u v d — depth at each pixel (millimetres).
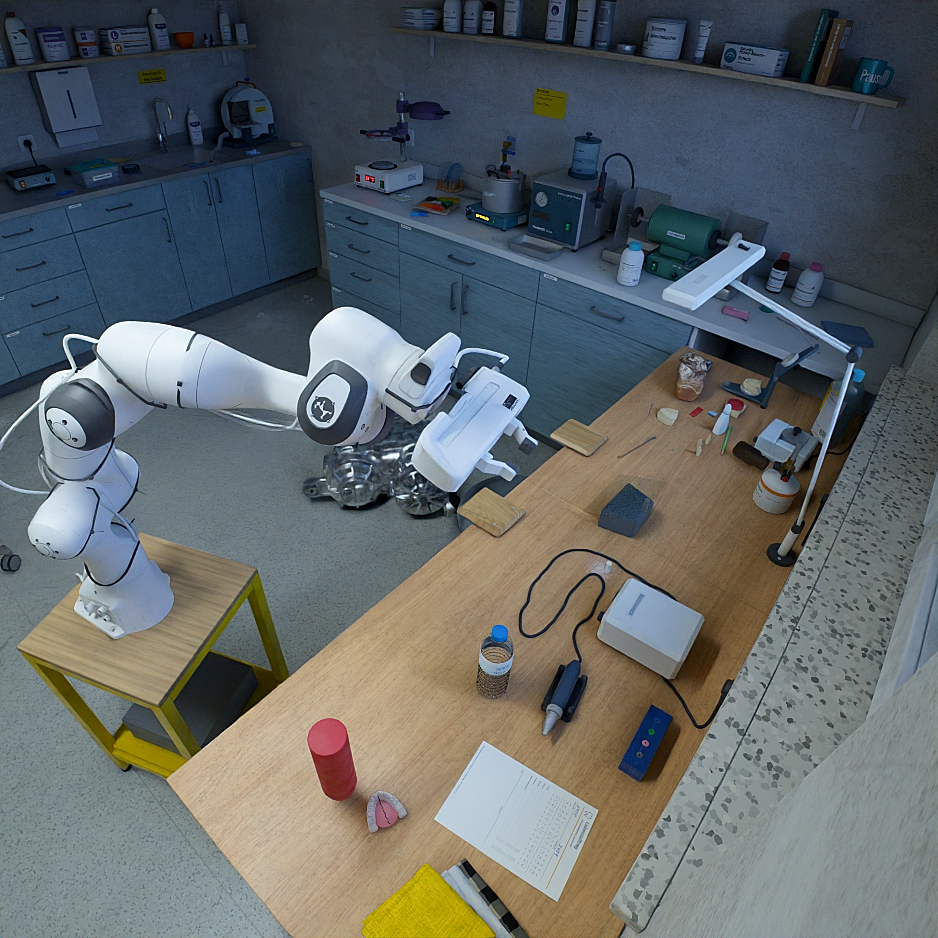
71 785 1596
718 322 1989
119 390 823
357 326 746
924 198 1872
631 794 917
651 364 2223
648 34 2040
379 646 1102
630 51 2119
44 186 2900
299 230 3911
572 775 937
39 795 1567
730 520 1401
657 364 2206
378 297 3062
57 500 1025
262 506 2483
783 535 1371
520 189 2514
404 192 2951
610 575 1258
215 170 3268
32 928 1329
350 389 735
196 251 3420
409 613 1162
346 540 2362
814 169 2044
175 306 3476
